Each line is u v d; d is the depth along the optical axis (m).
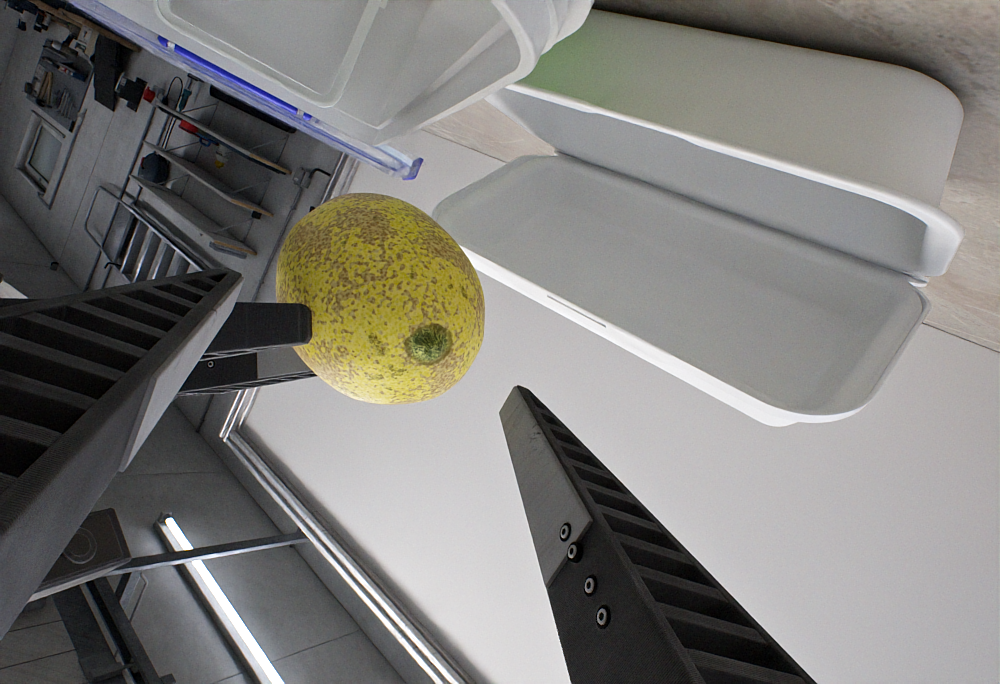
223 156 3.499
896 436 0.614
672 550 0.127
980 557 0.566
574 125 0.375
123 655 1.596
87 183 4.735
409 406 0.979
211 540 2.597
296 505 1.053
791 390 0.276
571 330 0.835
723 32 0.261
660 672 0.092
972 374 0.587
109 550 0.292
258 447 1.177
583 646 0.111
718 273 0.341
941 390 0.599
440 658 0.855
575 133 0.378
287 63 0.326
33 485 0.062
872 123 0.210
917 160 0.203
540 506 0.144
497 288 0.914
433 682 2.286
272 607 2.396
